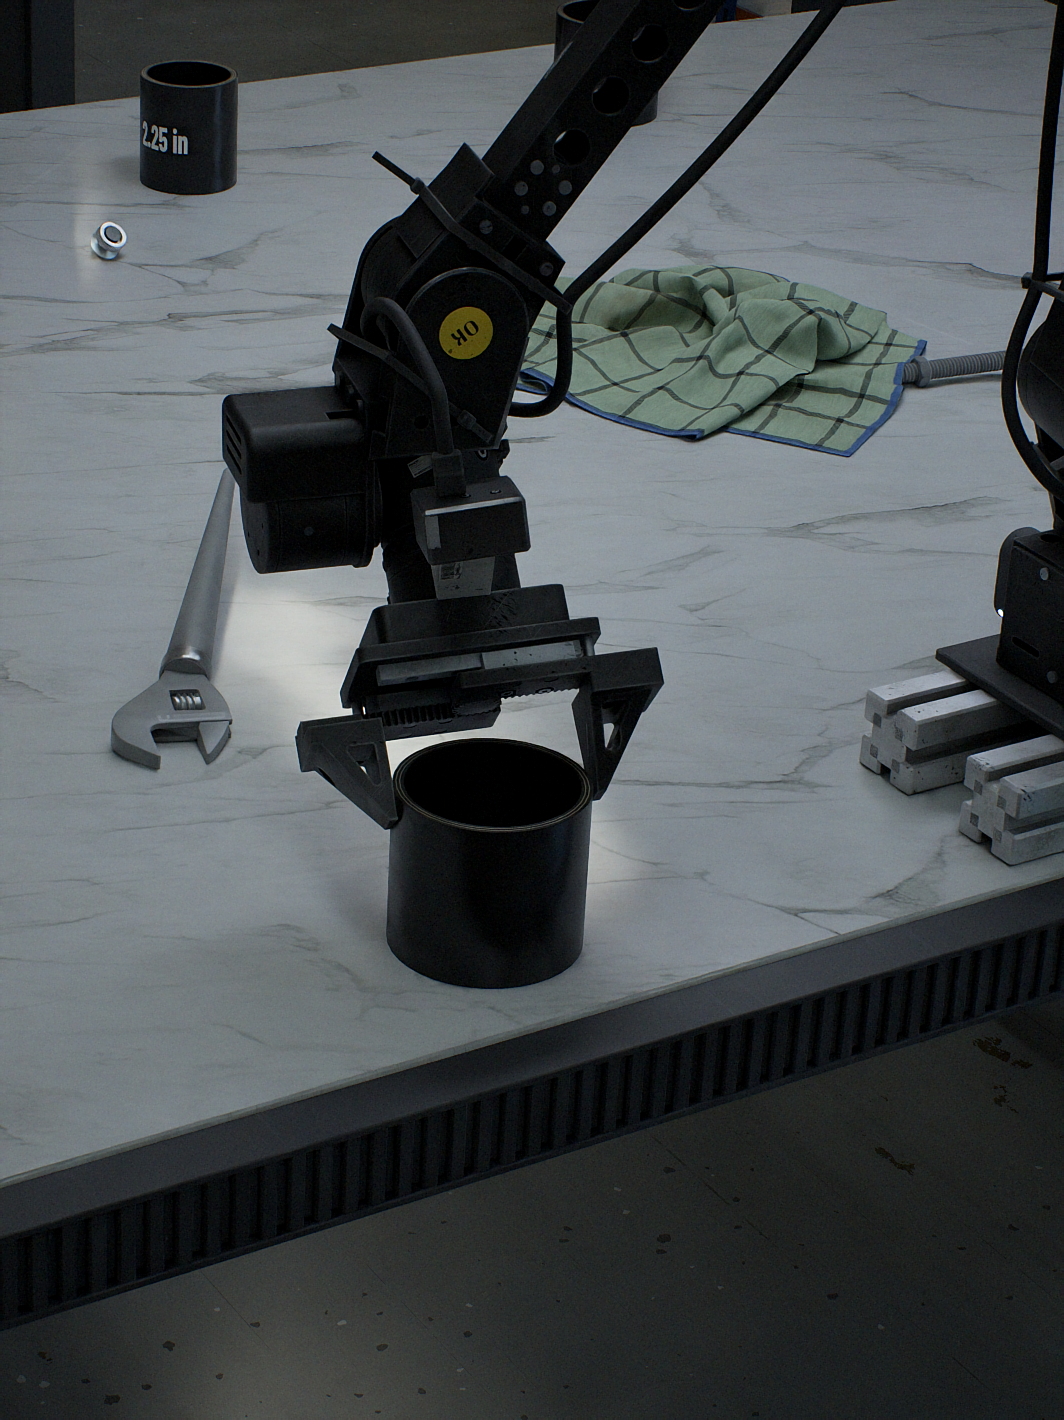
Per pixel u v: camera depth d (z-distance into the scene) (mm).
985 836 1633
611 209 2433
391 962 1511
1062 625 1652
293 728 1704
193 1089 1414
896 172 2542
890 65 2789
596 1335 2682
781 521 1961
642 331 2177
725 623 1837
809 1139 2939
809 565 1909
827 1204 2855
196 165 2404
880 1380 2650
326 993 1486
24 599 1819
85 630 1790
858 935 1559
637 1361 2656
